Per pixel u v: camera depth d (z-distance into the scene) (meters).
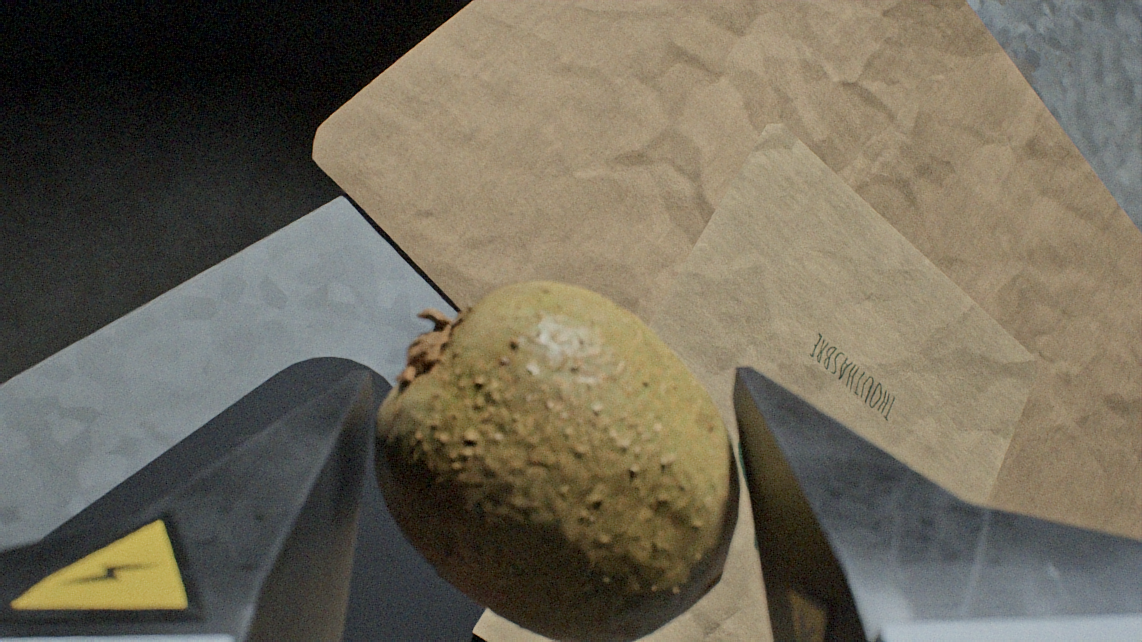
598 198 0.314
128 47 1.060
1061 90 0.428
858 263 0.357
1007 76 0.410
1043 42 0.428
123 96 1.051
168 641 0.076
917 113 0.384
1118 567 0.086
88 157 1.027
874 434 0.349
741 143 0.343
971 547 0.089
